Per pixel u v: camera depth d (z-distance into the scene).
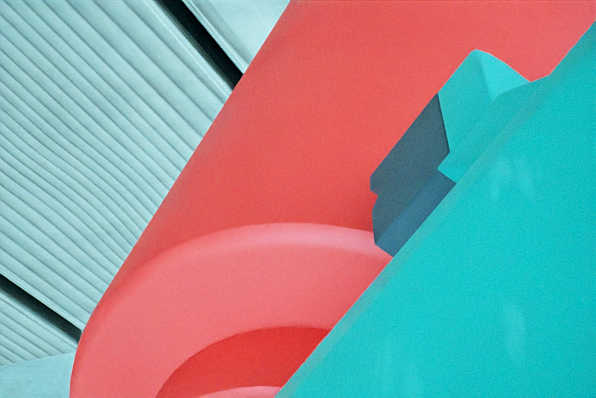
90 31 0.462
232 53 0.494
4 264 0.548
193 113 0.513
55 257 0.556
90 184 0.526
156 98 0.499
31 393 1.798
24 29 0.451
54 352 0.611
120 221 0.551
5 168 0.503
